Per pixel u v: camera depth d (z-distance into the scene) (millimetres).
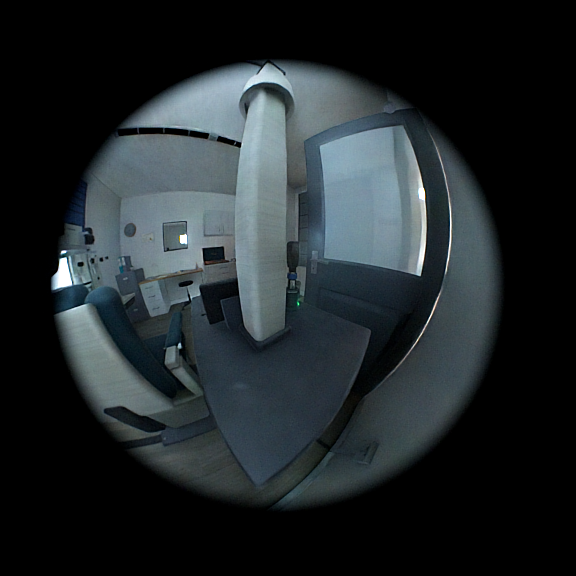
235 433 61
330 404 101
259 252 172
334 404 99
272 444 52
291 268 356
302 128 493
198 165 898
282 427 76
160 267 1616
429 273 216
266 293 202
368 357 490
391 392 230
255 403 110
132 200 698
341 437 238
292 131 553
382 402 236
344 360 178
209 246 2305
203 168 1009
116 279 717
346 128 193
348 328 276
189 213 1738
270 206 160
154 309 1366
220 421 72
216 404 96
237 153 883
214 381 134
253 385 140
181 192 1418
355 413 365
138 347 133
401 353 326
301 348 225
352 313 560
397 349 348
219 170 1186
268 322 225
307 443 51
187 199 1580
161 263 1615
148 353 165
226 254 2654
